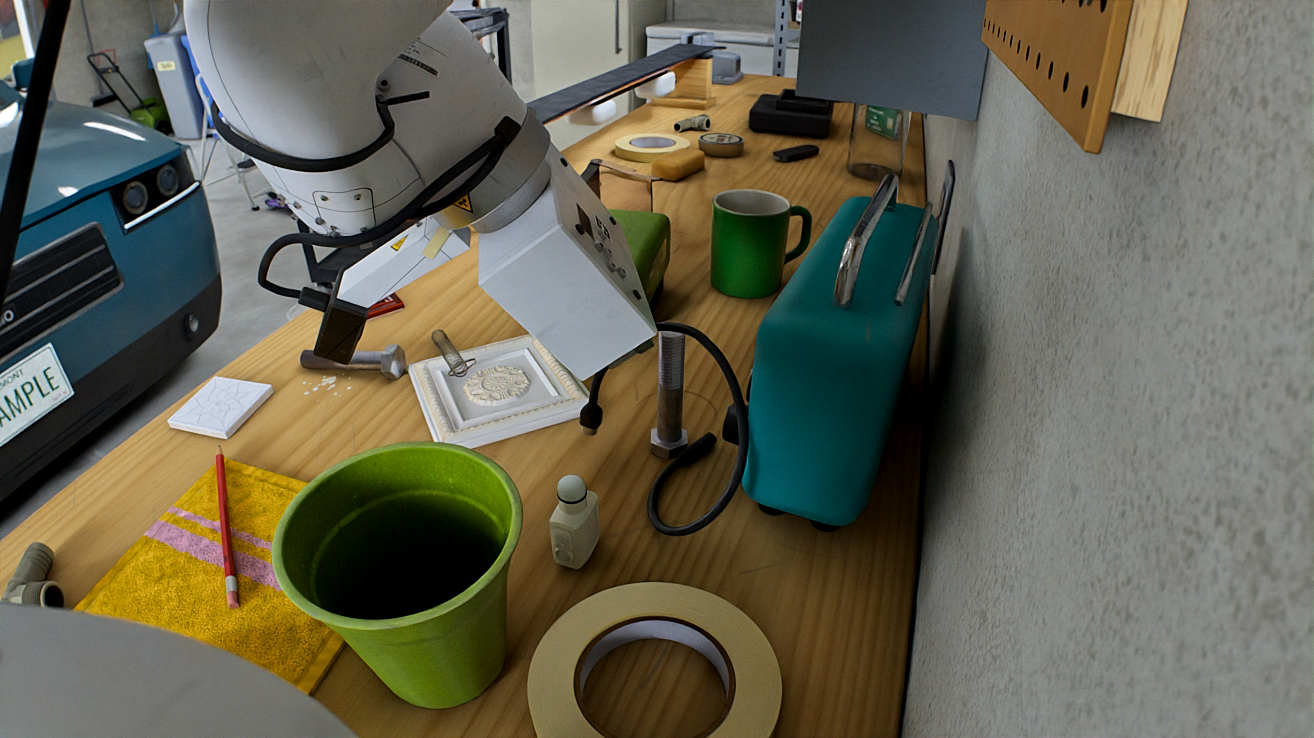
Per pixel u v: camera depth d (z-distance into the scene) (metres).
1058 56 0.183
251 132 0.228
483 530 0.348
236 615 0.361
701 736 0.303
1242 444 0.095
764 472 0.420
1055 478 0.195
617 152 1.154
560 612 0.386
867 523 0.448
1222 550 0.094
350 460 0.331
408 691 0.310
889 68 0.537
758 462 0.420
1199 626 0.094
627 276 0.386
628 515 0.455
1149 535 0.123
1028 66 0.230
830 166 1.137
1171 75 0.142
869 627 0.376
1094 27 0.146
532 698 0.318
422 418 0.540
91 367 1.456
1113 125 0.187
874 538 0.436
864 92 0.555
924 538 0.428
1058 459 0.197
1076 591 0.155
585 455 0.506
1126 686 0.114
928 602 0.357
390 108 0.277
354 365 0.580
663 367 0.467
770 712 0.313
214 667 0.068
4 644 0.054
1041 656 0.167
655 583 0.383
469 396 0.556
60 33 0.111
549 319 0.353
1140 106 0.148
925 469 0.501
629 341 0.373
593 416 0.476
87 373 1.447
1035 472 0.219
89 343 1.433
